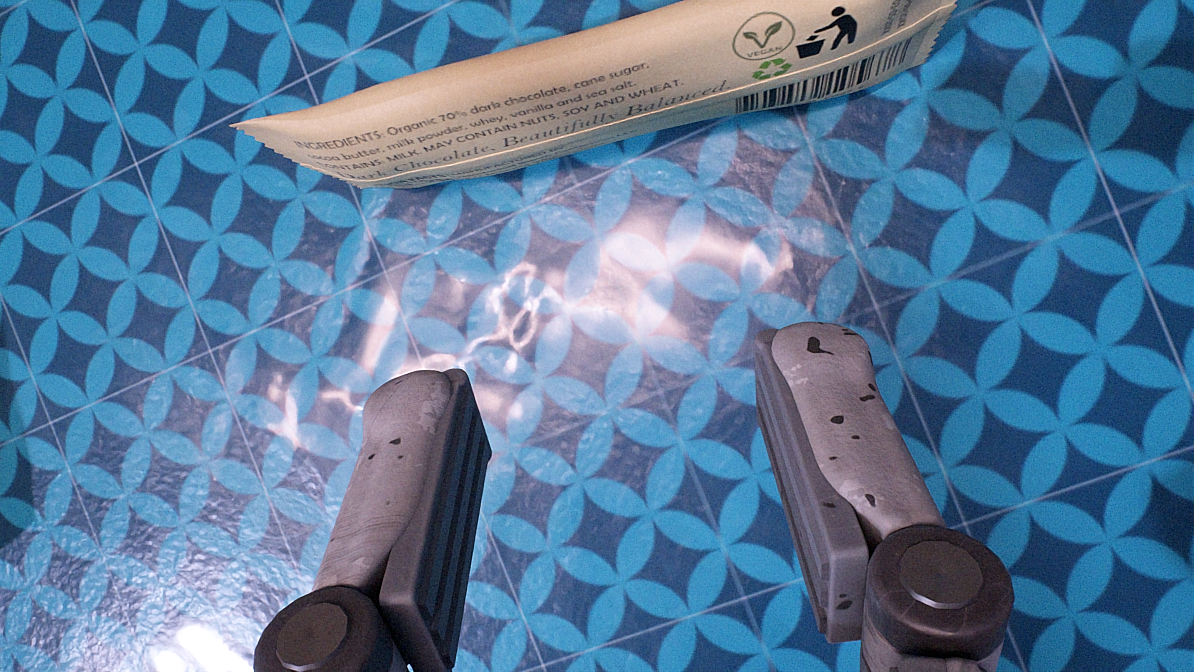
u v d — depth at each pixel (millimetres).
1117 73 205
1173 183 204
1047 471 213
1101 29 205
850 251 219
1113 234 207
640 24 167
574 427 234
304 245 246
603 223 230
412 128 180
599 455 234
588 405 233
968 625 67
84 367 261
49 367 263
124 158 255
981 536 217
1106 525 211
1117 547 211
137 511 261
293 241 246
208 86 248
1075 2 206
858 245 218
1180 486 208
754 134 221
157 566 260
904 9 171
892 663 73
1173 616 210
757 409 108
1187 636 209
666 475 231
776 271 222
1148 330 207
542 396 236
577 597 237
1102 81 206
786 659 228
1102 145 207
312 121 178
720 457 228
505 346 237
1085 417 211
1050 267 210
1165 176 205
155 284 255
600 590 236
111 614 264
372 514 87
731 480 227
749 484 227
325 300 246
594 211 230
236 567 256
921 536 74
